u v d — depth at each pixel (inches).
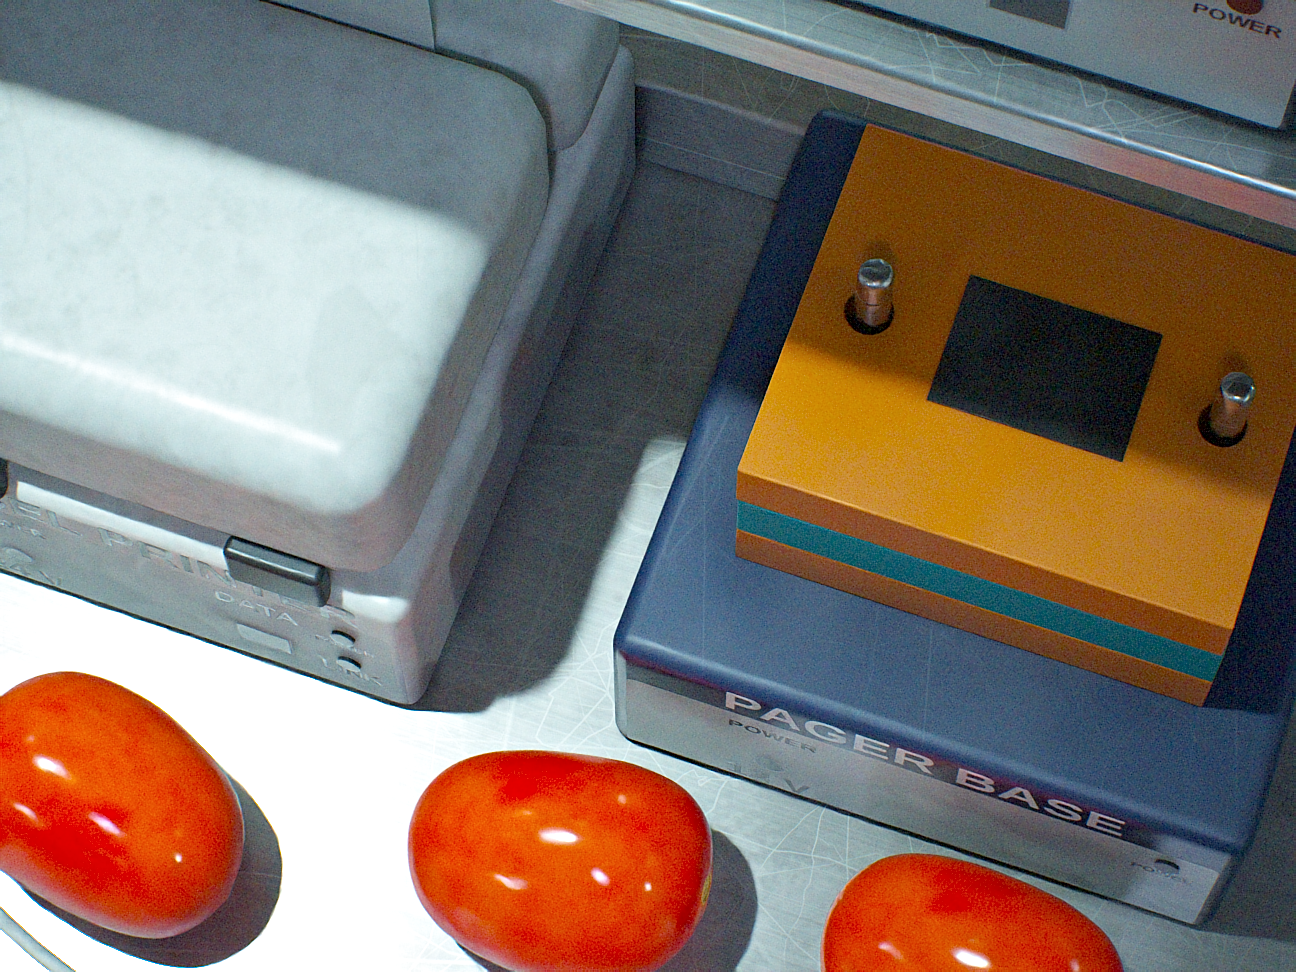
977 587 28.81
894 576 29.22
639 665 29.90
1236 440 28.52
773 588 29.96
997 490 28.26
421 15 29.59
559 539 32.81
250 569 29.73
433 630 31.43
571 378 33.48
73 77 29.45
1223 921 31.24
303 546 29.19
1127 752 29.33
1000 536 28.10
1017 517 28.16
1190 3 21.26
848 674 29.64
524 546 32.78
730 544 30.13
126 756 29.87
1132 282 29.01
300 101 29.33
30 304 28.58
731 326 33.69
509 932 29.74
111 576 31.56
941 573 28.81
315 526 28.63
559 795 29.62
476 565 32.71
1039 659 29.68
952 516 28.17
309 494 28.19
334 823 31.70
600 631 32.43
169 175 29.05
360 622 30.23
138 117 29.28
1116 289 28.99
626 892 29.38
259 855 31.58
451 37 30.23
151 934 30.34
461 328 28.94
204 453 28.29
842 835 31.61
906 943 29.23
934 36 22.71
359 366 28.32
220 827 30.18
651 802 29.68
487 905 29.71
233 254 28.74
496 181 29.18
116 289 28.62
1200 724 29.43
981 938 29.03
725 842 31.59
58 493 30.40
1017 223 29.25
